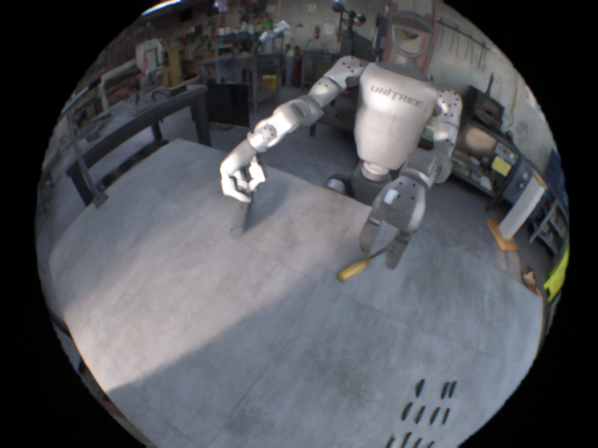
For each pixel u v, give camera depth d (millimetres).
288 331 357
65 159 713
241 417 250
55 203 1551
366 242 374
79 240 420
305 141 2368
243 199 470
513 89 1156
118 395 211
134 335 307
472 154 2083
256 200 557
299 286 415
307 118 456
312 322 370
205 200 547
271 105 3141
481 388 256
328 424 252
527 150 1509
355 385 297
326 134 2528
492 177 2078
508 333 330
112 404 233
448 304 395
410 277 438
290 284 416
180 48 4474
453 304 395
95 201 508
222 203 543
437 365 311
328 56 3097
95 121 938
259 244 471
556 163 996
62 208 1506
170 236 465
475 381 272
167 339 318
